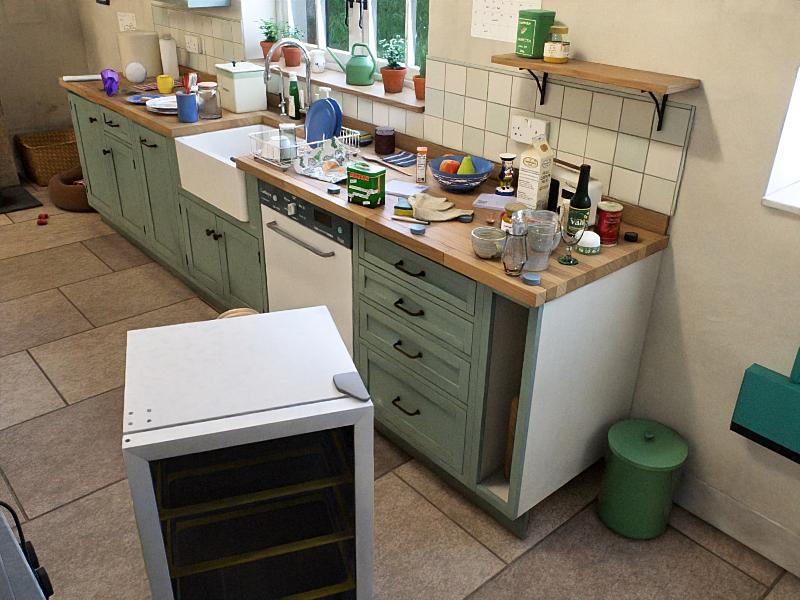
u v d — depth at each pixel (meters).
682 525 2.320
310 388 1.482
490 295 1.946
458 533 2.269
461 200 2.390
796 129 1.879
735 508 2.234
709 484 2.293
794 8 1.719
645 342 2.327
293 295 2.808
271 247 2.832
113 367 3.086
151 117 3.354
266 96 3.634
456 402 2.202
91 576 2.089
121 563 2.134
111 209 4.228
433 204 2.264
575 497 2.427
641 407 2.417
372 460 1.499
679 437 2.242
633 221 2.205
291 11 3.689
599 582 2.108
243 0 3.604
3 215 4.678
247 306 3.165
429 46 2.685
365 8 3.211
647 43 2.026
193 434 1.339
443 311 2.121
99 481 2.448
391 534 2.260
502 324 2.046
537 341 1.877
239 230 3.006
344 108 3.186
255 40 3.725
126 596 2.029
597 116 2.210
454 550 2.206
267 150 2.653
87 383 2.973
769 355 2.018
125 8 4.699
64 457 2.555
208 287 3.443
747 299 2.021
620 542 2.249
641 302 2.203
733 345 2.093
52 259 4.075
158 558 1.438
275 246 2.804
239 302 3.218
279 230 2.658
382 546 2.215
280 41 3.043
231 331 1.686
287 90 3.496
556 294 1.836
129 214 4.030
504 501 2.190
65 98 5.534
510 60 2.191
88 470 2.497
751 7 1.790
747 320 2.039
